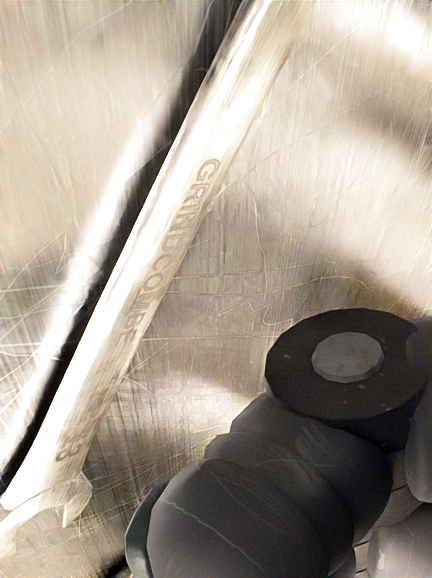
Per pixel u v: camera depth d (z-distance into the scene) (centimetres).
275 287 17.9
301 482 5.3
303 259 17.8
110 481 19.6
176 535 5.1
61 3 8.4
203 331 17.0
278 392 5.9
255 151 13.3
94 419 15.1
